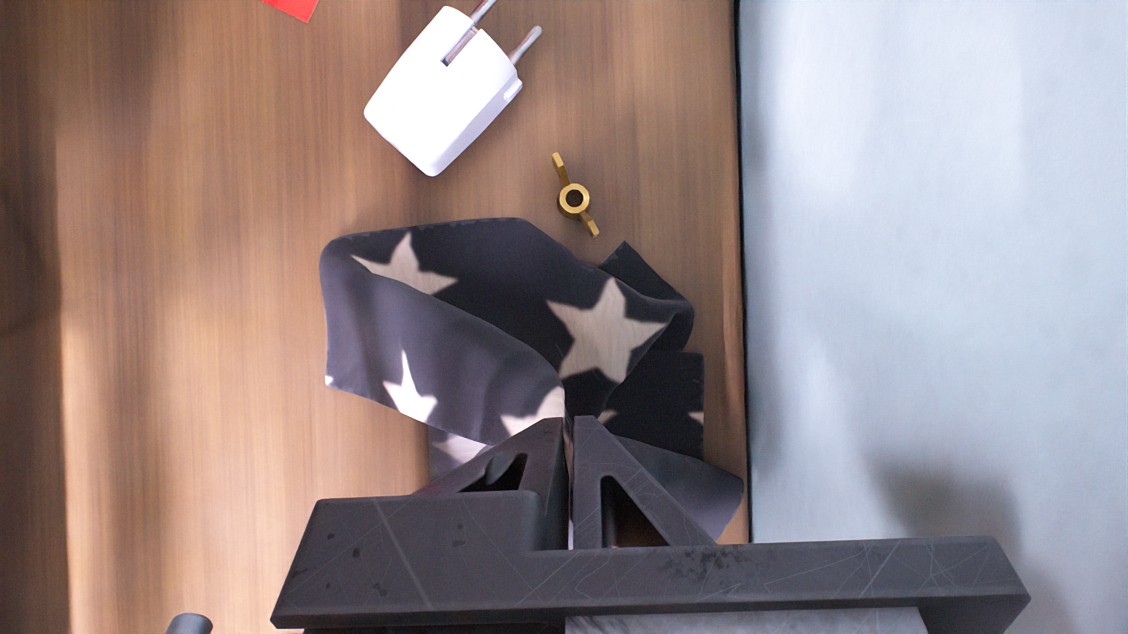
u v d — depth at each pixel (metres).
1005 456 0.103
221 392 0.221
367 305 0.193
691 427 0.226
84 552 0.219
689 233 0.227
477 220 0.223
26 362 0.218
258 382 0.221
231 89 0.221
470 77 0.190
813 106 0.171
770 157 0.204
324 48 0.222
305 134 0.222
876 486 0.144
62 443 0.219
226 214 0.221
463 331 0.167
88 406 0.219
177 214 0.220
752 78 0.219
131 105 0.219
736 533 0.228
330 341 0.220
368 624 0.072
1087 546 0.087
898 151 0.131
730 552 0.071
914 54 0.124
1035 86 0.094
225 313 0.221
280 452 0.222
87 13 0.219
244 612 0.221
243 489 0.221
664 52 0.227
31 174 0.218
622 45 0.226
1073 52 0.087
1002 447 0.103
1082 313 0.087
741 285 0.230
